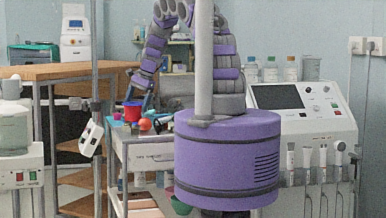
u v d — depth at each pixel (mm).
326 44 2739
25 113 1370
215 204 1420
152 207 1961
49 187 3710
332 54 2686
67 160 4188
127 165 1766
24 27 4542
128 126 1840
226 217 1524
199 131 1405
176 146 1504
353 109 2522
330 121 1976
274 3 3333
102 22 4750
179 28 5146
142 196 2083
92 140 1979
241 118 1471
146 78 2025
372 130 2381
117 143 1999
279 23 3274
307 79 2213
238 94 1502
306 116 1957
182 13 1664
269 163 1446
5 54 4667
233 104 1489
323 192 1983
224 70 1502
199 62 1375
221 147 1389
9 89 1443
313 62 2879
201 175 1422
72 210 3055
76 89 2874
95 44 2011
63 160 4180
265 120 1441
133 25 4994
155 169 1775
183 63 5220
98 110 2047
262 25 3531
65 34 4074
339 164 1921
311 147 1867
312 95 2041
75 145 3025
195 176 1435
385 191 2307
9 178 1345
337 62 2643
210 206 1425
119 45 4983
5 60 4676
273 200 1491
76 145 3025
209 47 1369
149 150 1756
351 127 1989
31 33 4568
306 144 1928
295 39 3075
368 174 2425
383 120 2300
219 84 1497
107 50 4954
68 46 4050
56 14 4609
